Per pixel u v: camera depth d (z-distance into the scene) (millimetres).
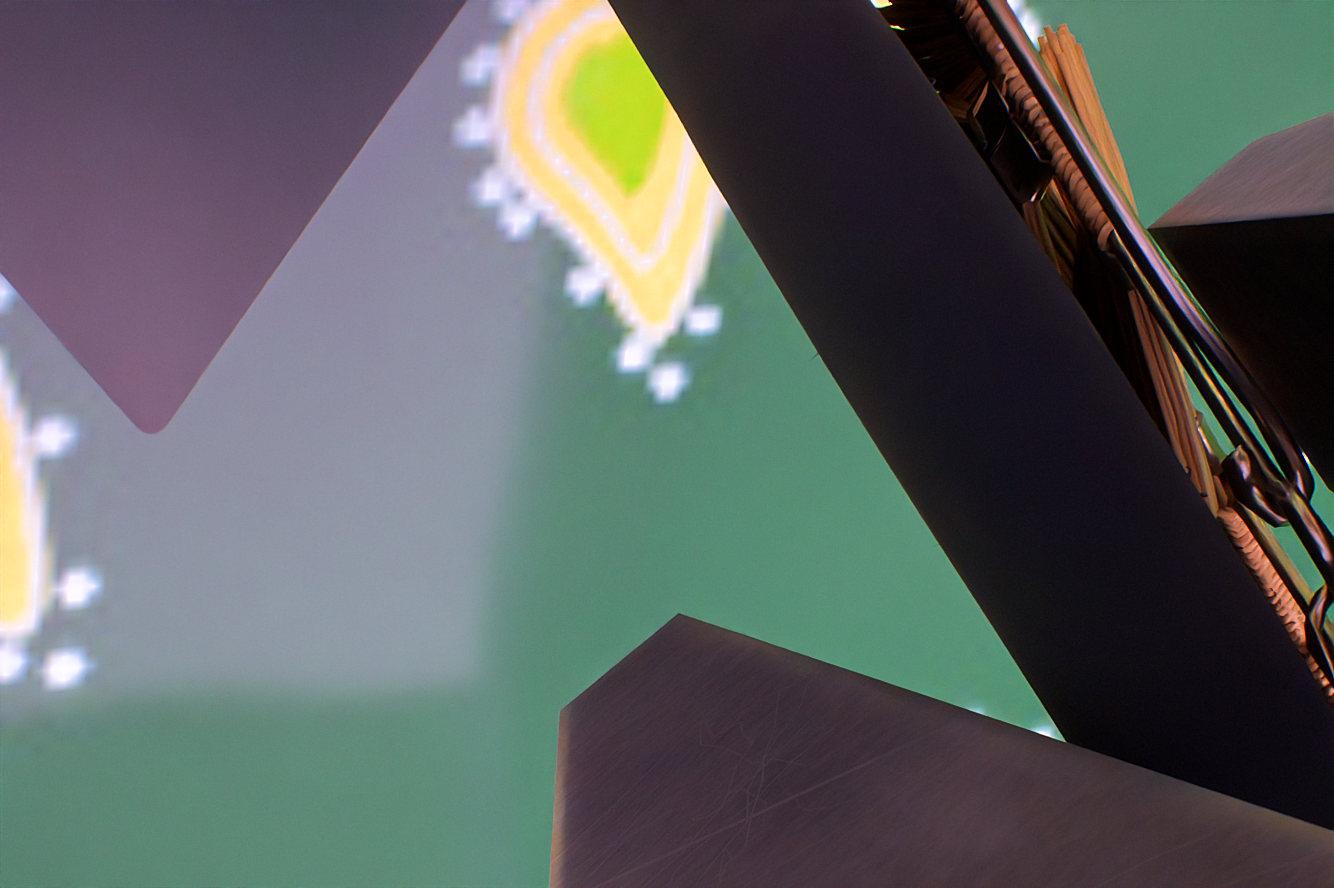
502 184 222
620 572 241
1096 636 77
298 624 229
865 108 79
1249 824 60
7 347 209
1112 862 63
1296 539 276
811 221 79
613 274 230
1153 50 246
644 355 234
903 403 78
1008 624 78
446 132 218
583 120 223
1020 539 77
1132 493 77
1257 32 250
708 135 81
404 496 229
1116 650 76
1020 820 69
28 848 225
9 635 218
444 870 245
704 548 244
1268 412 85
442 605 235
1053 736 271
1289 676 77
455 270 223
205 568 223
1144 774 66
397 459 227
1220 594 77
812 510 248
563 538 237
